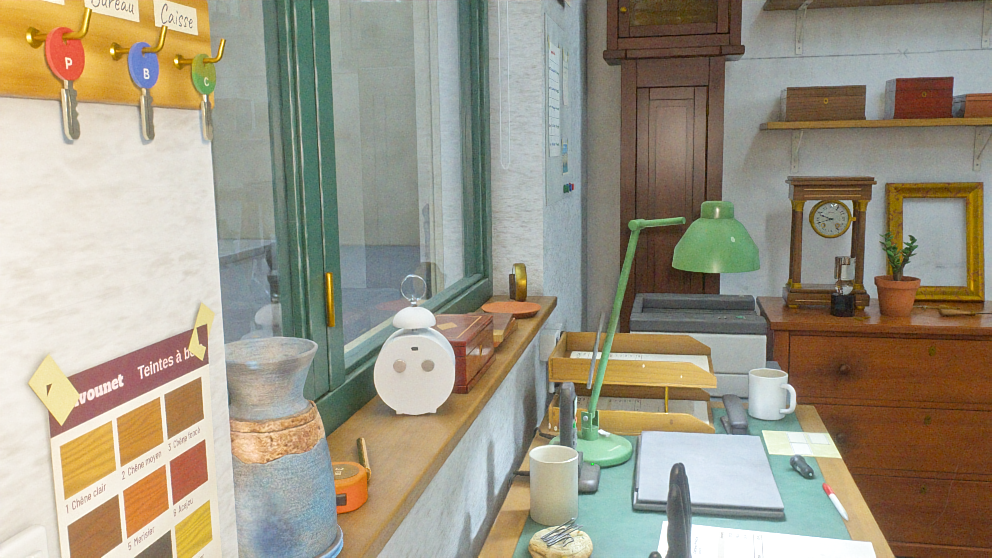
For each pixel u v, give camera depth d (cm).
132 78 46.7
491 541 126.0
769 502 132.7
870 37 284.7
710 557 119.8
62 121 43.4
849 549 121.5
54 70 38.6
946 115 267.3
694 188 279.4
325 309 109.2
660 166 280.7
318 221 106.3
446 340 121.4
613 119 305.8
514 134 203.5
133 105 48.4
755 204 300.4
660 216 283.2
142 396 50.1
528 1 198.1
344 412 115.2
